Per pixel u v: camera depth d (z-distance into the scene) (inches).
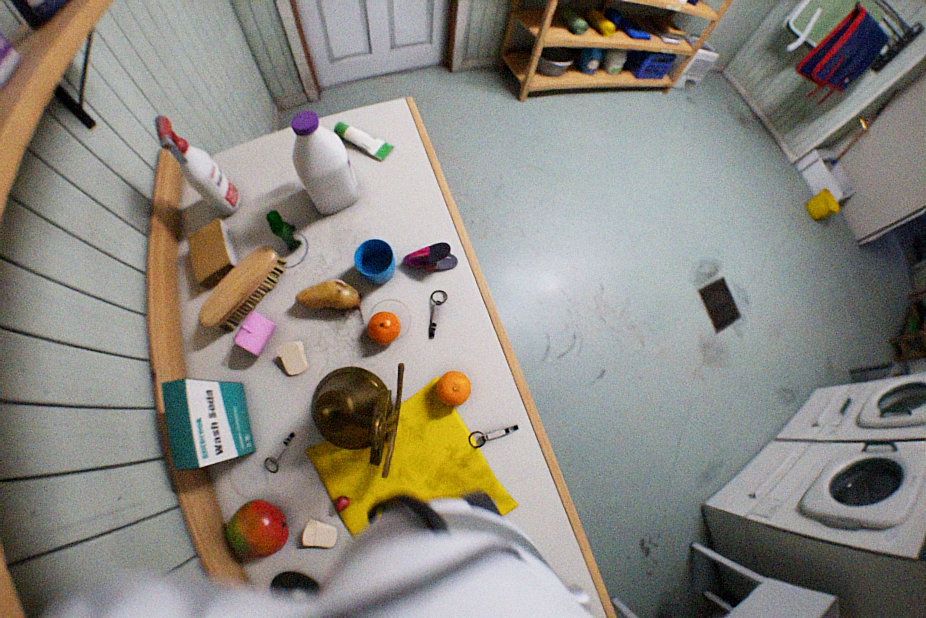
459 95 78.80
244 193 24.92
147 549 9.38
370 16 60.68
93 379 10.87
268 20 48.09
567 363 59.60
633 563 47.37
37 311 7.96
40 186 8.58
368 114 29.23
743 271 73.24
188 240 21.05
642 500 52.07
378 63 74.41
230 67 40.91
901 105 54.70
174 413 13.06
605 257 68.11
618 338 62.48
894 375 47.74
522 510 19.86
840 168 88.97
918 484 16.93
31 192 7.94
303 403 20.41
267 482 18.09
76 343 10.28
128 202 16.93
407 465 20.04
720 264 72.60
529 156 74.46
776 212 84.22
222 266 20.87
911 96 49.33
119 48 14.48
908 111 52.82
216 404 16.03
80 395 9.59
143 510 10.63
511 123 77.45
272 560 16.06
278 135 27.32
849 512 23.54
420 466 20.13
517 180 71.61
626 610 39.41
